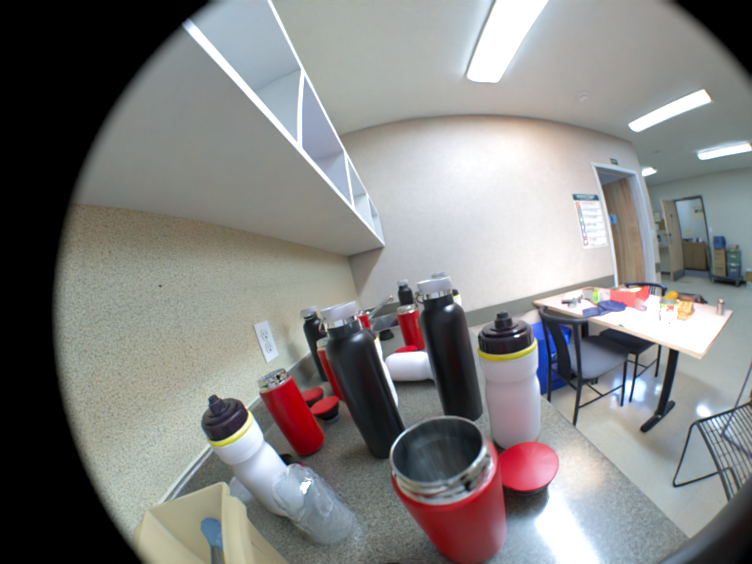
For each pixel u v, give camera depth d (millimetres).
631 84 710
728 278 1960
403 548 146
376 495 226
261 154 220
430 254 1731
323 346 487
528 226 1799
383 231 1646
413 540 156
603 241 1934
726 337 1083
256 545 74
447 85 1092
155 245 152
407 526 176
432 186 1631
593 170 1771
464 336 330
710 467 365
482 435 122
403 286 1034
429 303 323
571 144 1700
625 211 2265
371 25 418
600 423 1155
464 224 1724
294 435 294
